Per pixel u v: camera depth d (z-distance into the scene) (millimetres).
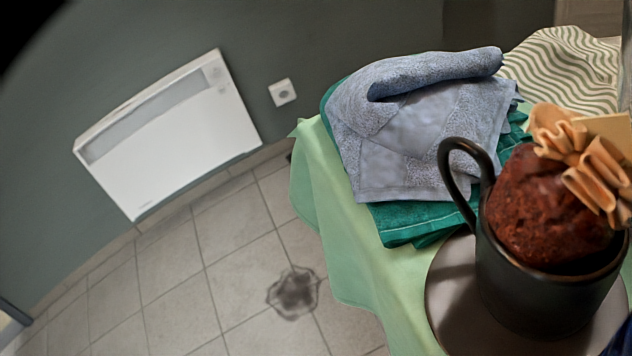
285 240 1498
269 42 1213
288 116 1546
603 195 186
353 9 1225
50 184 1161
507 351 290
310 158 402
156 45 994
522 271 223
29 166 1035
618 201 192
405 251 333
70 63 841
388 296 345
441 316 304
